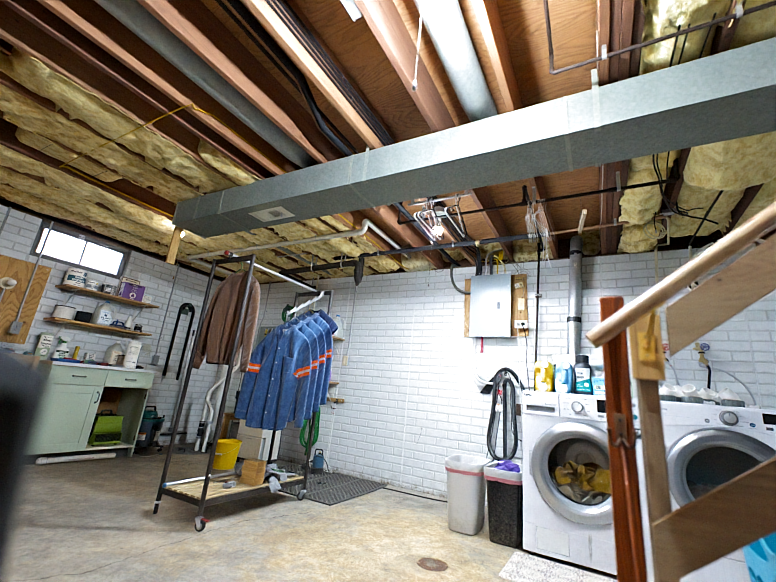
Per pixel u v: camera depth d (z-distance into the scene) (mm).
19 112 2279
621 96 1639
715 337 2876
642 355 875
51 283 3868
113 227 3965
